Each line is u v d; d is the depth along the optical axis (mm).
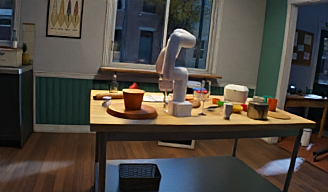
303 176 2567
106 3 3127
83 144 2947
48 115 3164
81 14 3048
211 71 3766
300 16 4090
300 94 3945
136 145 3120
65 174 2190
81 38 3120
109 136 1228
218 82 3812
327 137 4139
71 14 3022
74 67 3163
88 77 3228
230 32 3733
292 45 3397
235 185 1840
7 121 2467
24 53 2826
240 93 1808
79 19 3064
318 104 3871
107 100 1535
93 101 1577
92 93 1838
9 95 2428
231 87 1846
